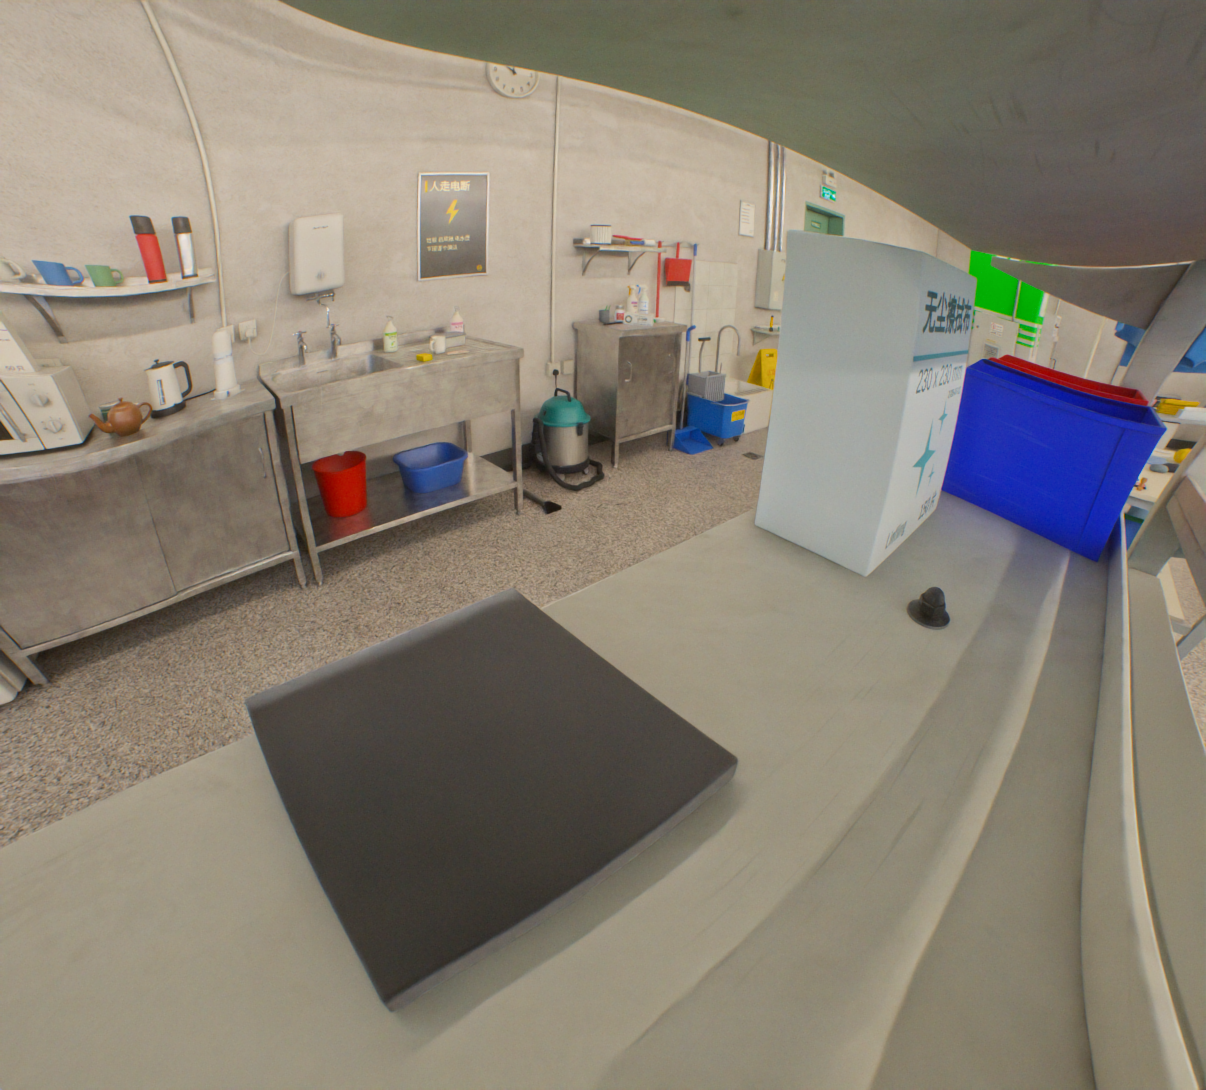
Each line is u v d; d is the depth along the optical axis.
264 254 2.126
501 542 2.830
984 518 0.421
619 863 0.167
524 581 2.532
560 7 0.121
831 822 0.183
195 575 1.997
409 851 0.158
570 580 2.551
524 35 0.139
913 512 0.369
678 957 0.140
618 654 0.270
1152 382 0.515
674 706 0.240
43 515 1.476
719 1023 0.120
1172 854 0.260
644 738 0.209
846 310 0.288
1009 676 0.247
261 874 0.149
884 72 0.144
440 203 2.631
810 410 0.330
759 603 0.310
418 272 2.734
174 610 2.152
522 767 0.195
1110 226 0.325
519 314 3.282
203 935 0.129
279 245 2.159
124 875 0.142
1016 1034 0.116
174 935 0.129
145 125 1.631
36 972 0.123
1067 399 0.441
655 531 2.977
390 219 2.494
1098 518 0.349
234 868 0.149
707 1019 0.121
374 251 2.521
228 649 1.974
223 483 1.973
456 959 0.127
